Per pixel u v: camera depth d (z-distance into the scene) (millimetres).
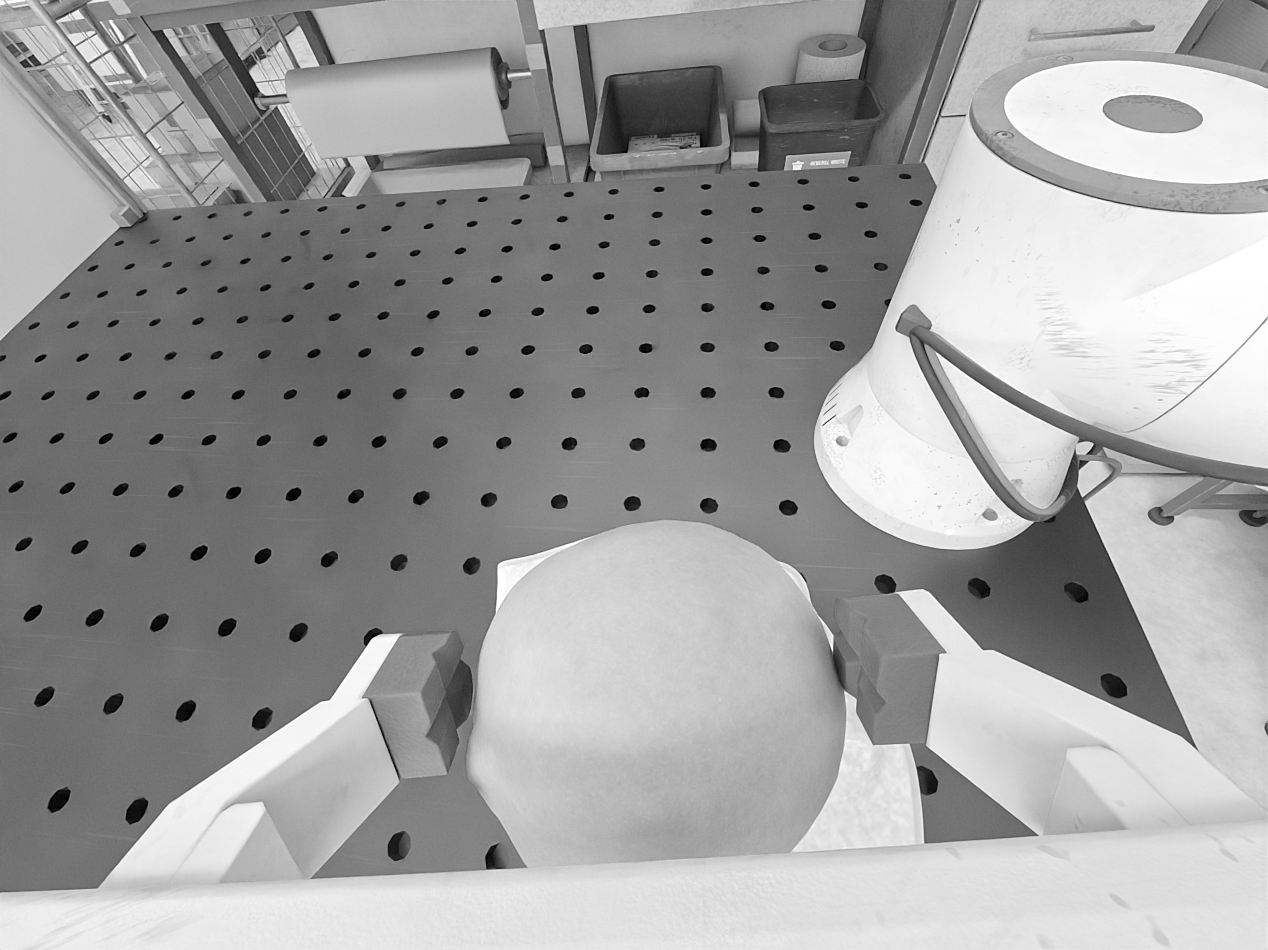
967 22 1074
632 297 481
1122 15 1029
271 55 3648
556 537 350
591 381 427
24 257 572
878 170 557
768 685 76
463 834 261
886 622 81
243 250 602
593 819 70
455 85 1369
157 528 389
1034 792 66
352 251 576
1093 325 191
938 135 1237
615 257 518
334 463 407
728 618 78
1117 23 1040
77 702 320
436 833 262
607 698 71
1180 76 195
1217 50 1226
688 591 80
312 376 466
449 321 489
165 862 56
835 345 429
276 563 361
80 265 625
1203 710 933
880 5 1562
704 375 418
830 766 84
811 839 244
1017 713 65
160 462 427
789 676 79
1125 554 1103
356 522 373
